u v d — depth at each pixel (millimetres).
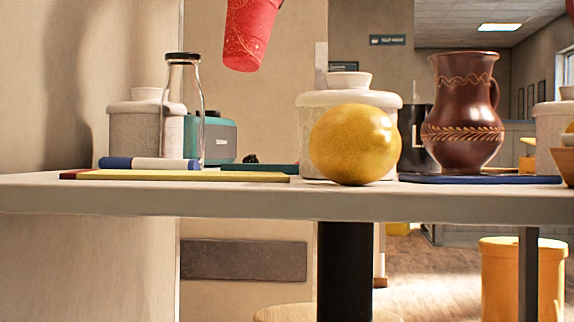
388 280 5005
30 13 983
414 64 15996
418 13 12019
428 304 4246
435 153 1021
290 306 1733
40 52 1016
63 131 1100
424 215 654
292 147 3020
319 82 3009
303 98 872
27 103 977
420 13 12016
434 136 1010
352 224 1014
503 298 3420
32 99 992
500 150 6790
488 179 804
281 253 3000
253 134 3039
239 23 1073
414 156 1129
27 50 975
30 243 991
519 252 1656
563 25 11851
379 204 659
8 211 700
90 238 1219
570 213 640
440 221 653
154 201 683
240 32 1069
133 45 1444
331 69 9744
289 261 2996
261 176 778
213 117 1298
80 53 1164
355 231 1014
